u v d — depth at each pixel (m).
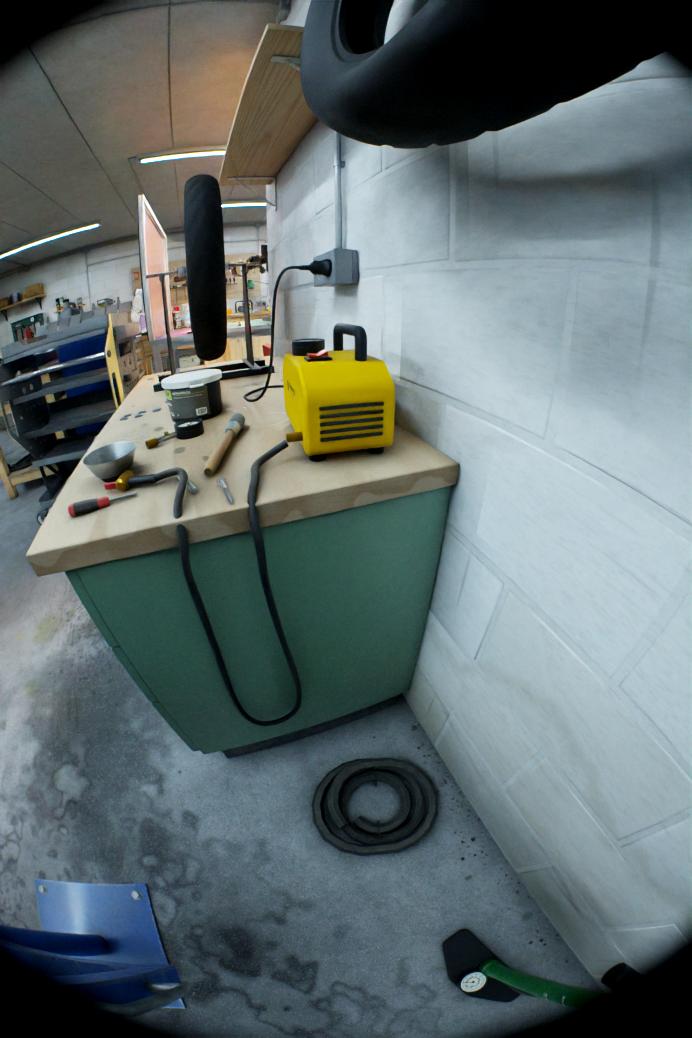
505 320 0.359
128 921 0.315
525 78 0.092
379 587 0.586
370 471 0.483
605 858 0.253
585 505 0.319
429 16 0.067
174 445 0.591
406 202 0.442
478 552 0.514
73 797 0.556
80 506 0.391
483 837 0.545
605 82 0.072
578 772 0.336
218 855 0.519
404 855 0.533
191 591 0.414
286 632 0.558
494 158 0.266
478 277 0.374
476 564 0.520
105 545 0.362
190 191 0.649
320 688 0.683
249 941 0.342
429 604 0.670
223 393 0.909
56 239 2.767
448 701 0.672
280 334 1.375
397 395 0.639
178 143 1.571
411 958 0.308
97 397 1.721
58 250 3.219
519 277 0.318
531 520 0.399
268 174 0.967
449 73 0.110
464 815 0.602
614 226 0.192
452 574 0.588
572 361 0.293
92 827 0.503
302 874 0.498
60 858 0.396
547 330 0.310
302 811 0.634
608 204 0.185
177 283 4.408
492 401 0.419
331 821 0.614
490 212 0.312
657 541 0.243
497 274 0.345
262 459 0.489
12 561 1.352
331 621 0.584
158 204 2.801
